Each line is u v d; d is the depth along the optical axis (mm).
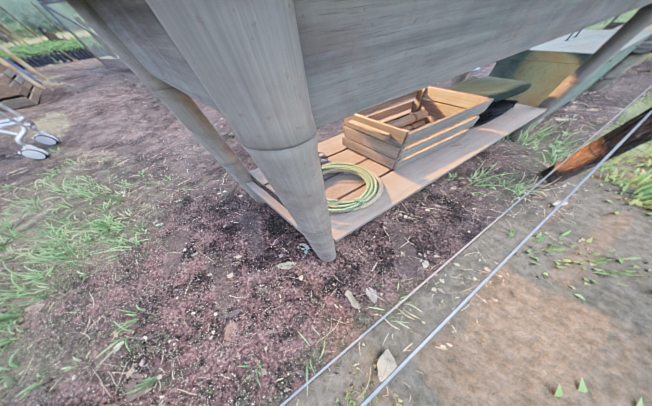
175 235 817
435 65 196
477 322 534
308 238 405
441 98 747
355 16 117
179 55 161
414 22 143
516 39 250
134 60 348
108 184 1102
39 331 602
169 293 652
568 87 837
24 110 2180
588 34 1058
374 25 128
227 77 96
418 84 205
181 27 80
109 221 900
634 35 664
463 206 810
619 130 646
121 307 630
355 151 802
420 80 201
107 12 232
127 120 1746
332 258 653
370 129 603
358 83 158
